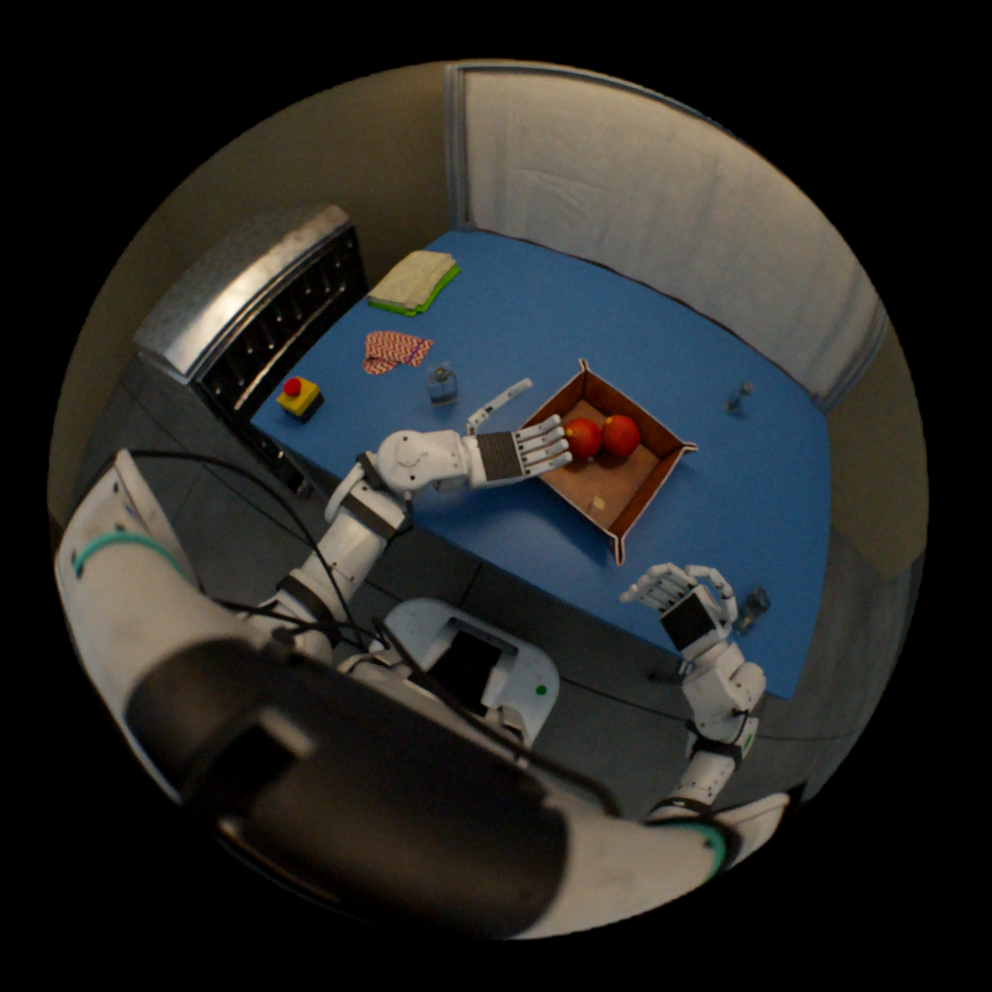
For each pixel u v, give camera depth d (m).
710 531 0.632
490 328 0.801
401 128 0.766
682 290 0.848
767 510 0.649
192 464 1.566
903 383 0.405
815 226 0.281
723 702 0.333
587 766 1.120
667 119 0.305
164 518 0.155
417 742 0.096
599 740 1.162
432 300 0.831
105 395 1.808
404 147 0.876
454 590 1.378
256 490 1.513
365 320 0.817
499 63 0.202
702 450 0.696
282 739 0.071
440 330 0.798
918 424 0.356
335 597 0.417
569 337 0.796
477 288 0.859
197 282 0.728
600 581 0.601
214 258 0.786
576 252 0.918
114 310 1.303
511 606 1.359
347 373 0.754
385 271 1.637
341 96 0.450
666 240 0.723
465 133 0.624
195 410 0.905
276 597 0.401
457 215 0.917
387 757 0.077
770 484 0.672
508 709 0.462
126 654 0.051
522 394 0.732
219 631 0.093
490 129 0.595
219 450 1.593
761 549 0.618
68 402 0.994
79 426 1.436
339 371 0.757
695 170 0.448
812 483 0.677
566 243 0.899
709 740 0.350
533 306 0.834
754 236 0.526
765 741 1.064
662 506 0.650
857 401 0.818
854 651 1.151
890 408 0.623
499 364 0.760
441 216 1.210
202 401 0.761
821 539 0.622
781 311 0.659
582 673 1.265
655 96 0.187
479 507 0.646
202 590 0.213
